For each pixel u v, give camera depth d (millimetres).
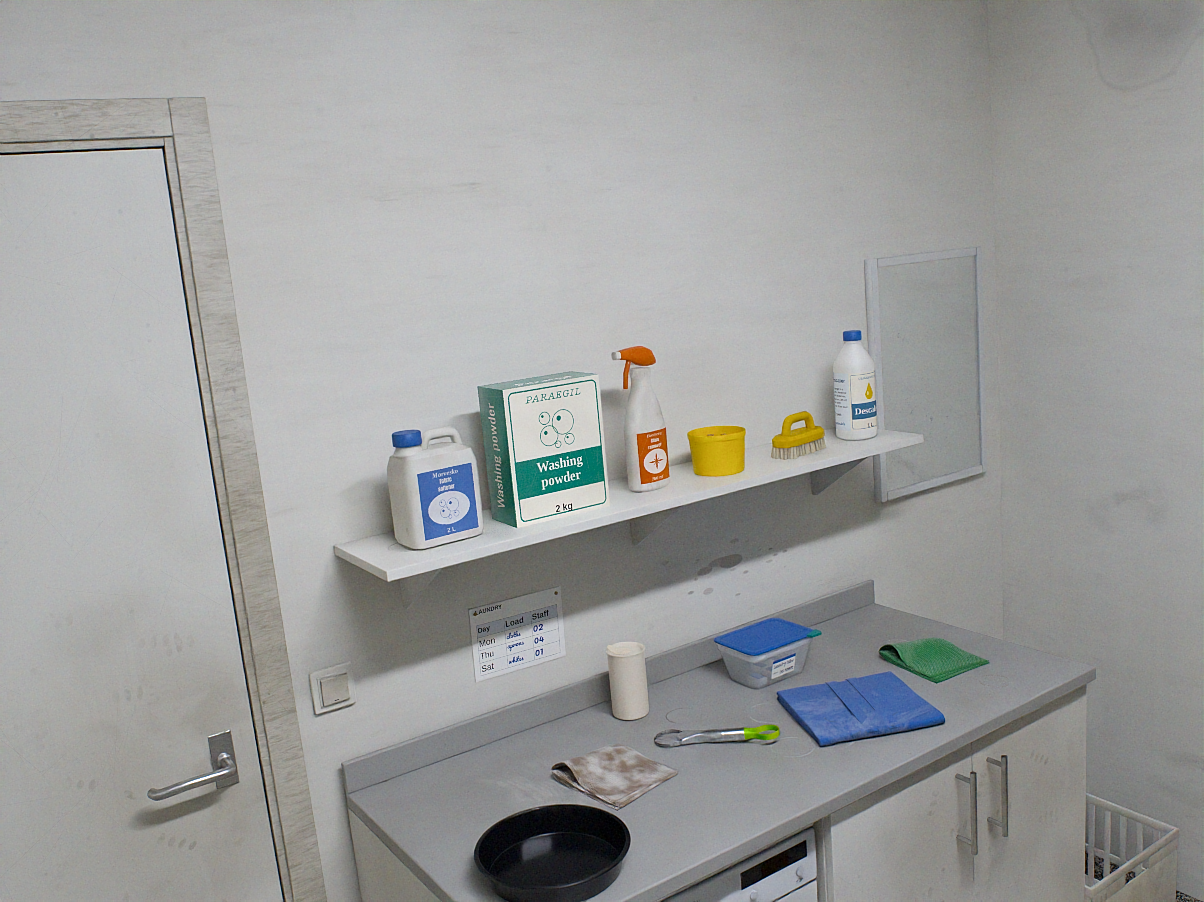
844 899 1907
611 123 2187
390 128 1932
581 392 1997
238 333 1812
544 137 2106
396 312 1977
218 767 1879
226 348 1804
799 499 2590
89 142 1661
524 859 1725
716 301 2386
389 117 1929
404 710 2071
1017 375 2910
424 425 2032
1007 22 2742
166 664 1816
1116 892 2515
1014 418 2942
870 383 2430
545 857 1725
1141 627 2735
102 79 1665
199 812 1873
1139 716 2782
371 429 1974
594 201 2185
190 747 1853
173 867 1857
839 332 2605
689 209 2318
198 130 1741
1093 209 2644
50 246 1652
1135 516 2697
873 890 1948
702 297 2363
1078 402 2773
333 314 1912
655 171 2259
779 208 2458
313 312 1891
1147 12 2443
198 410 1802
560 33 2101
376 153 1923
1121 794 2865
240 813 1914
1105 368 2694
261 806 1934
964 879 2100
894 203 2664
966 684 2215
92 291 1692
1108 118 2569
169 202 1741
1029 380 2882
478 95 2020
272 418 1872
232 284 1810
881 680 2225
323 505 1939
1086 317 2712
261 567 1876
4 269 1620
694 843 1730
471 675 2145
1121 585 2762
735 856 1716
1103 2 2524
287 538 1909
